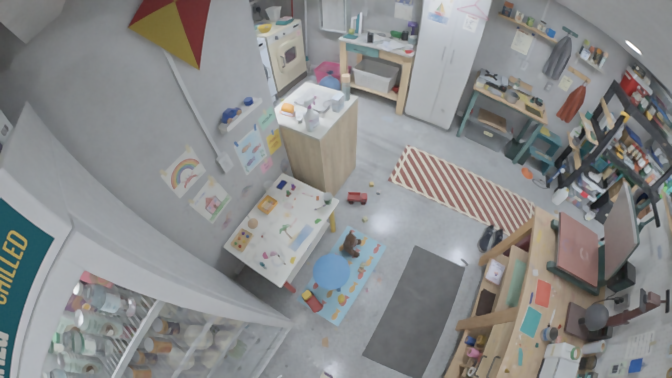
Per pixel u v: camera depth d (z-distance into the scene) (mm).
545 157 2321
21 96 239
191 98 941
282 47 2685
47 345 150
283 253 1576
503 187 2393
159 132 869
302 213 1728
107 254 274
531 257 1088
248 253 1577
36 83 279
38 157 208
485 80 2144
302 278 1978
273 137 1661
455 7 1597
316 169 1876
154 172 928
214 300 620
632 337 470
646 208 1470
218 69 990
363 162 2598
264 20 2810
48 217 165
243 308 817
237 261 1916
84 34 364
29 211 134
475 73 2422
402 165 2561
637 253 676
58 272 187
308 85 1893
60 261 190
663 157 1036
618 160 1448
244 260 1552
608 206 1834
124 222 533
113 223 422
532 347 839
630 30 360
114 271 293
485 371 948
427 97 2581
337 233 2184
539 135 2392
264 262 1545
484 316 1347
